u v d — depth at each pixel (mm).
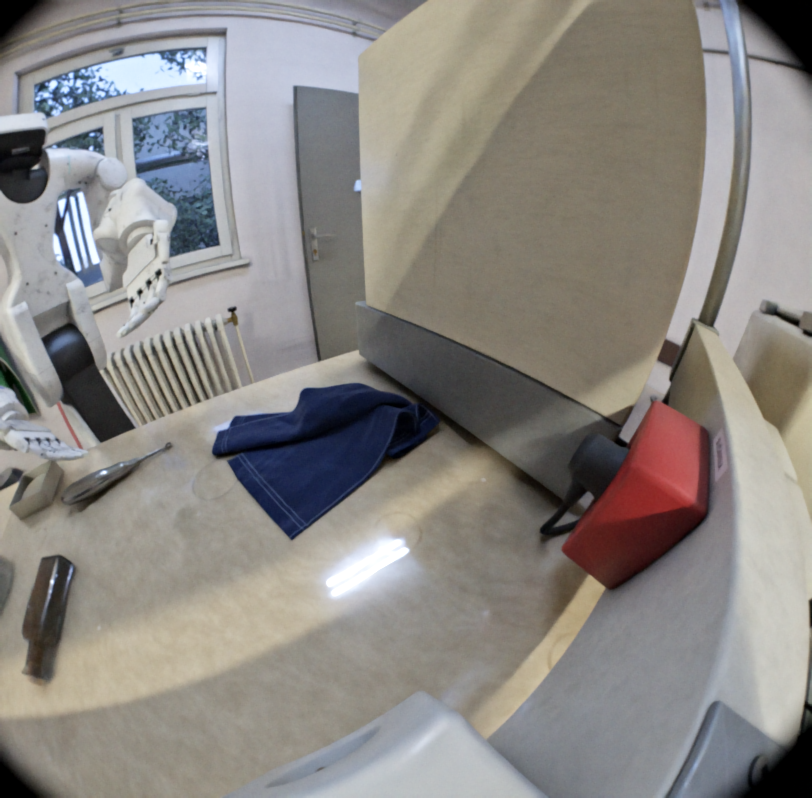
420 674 125
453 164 185
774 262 352
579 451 130
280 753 73
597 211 118
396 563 197
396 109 196
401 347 363
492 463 285
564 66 75
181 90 602
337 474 271
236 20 448
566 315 167
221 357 1322
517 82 104
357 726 95
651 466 78
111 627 109
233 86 718
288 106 940
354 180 1306
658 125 60
